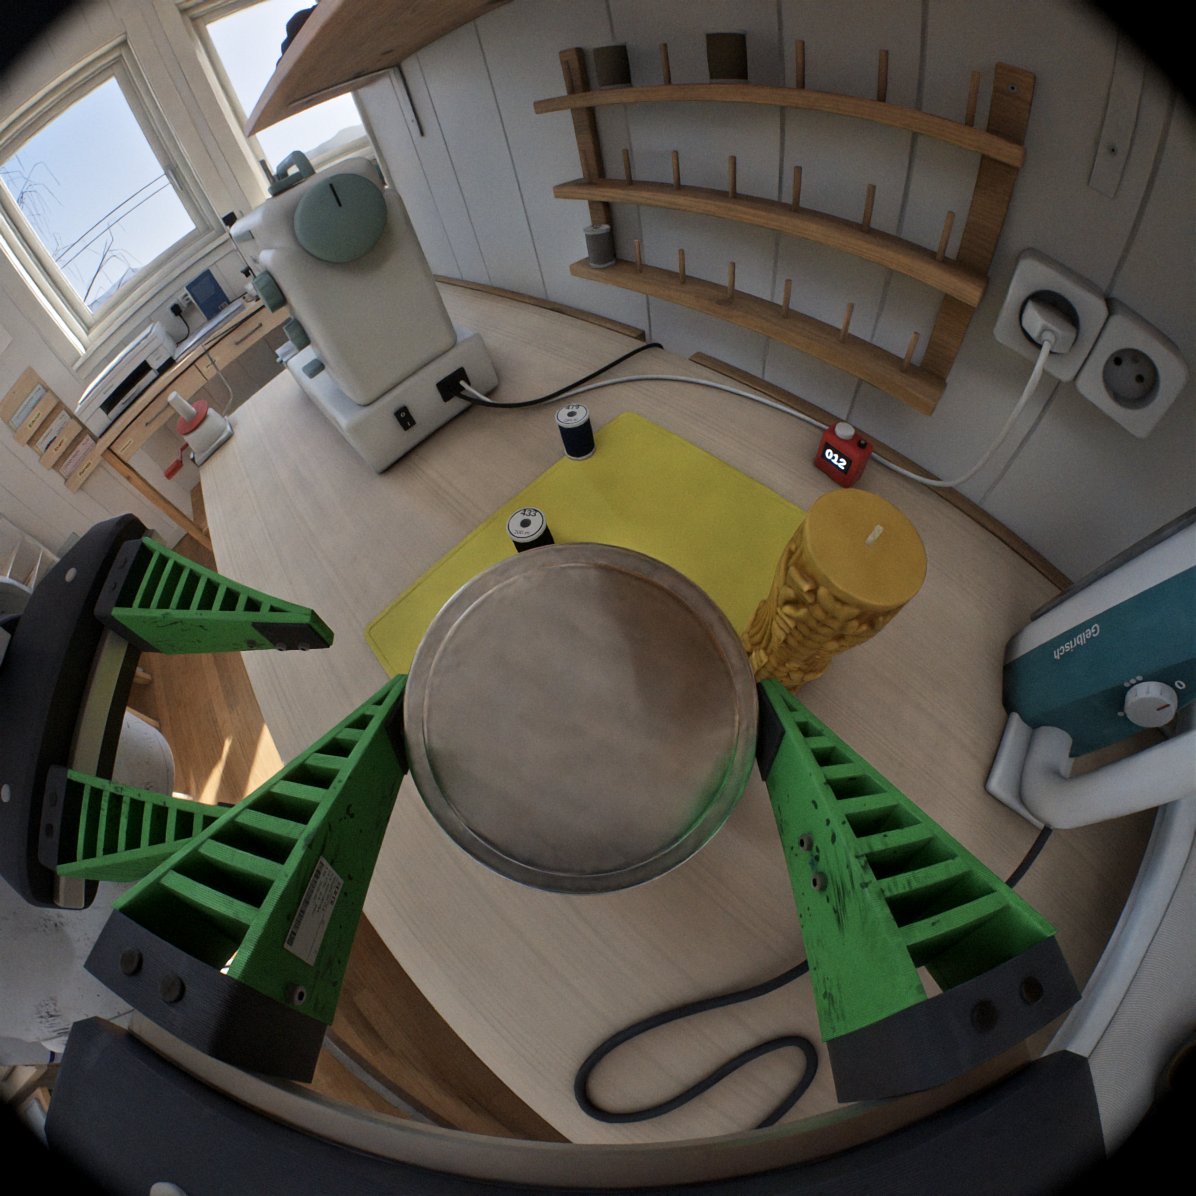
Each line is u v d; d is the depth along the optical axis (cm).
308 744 30.0
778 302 33.7
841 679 26.2
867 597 12.6
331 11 10.5
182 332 122.1
